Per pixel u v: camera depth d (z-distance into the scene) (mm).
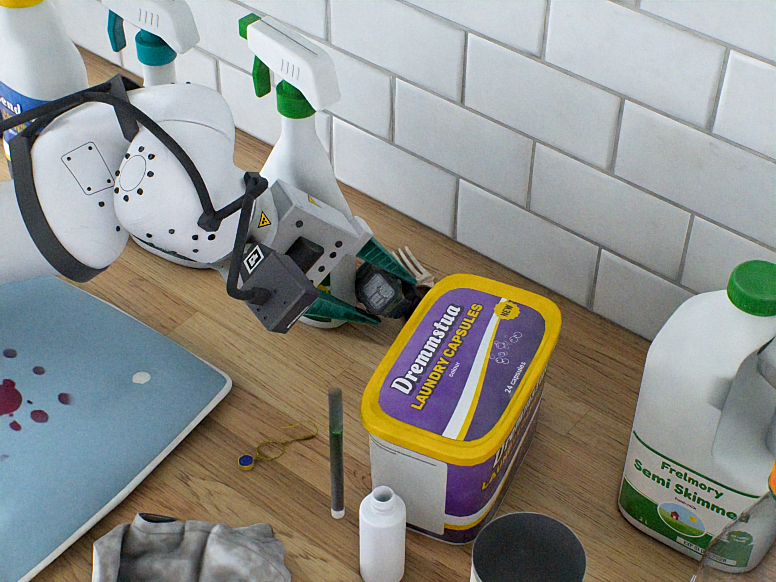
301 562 1003
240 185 984
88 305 1156
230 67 1352
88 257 999
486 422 951
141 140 964
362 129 1272
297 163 1087
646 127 1047
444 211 1257
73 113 1014
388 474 986
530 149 1142
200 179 940
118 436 1046
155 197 937
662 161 1055
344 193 1325
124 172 957
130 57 1455
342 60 1235
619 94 1049
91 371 1090
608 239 1139
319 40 1243
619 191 1101
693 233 1075
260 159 1364
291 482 1058
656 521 1003
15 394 1068
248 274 978
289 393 1128
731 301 878
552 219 1170
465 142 1188
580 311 1206
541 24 1060
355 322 1192
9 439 1035
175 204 939
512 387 976
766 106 965
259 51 1051
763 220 1023
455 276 1062
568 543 899
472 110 1163
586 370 1152
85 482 1016
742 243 1048
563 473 1068
